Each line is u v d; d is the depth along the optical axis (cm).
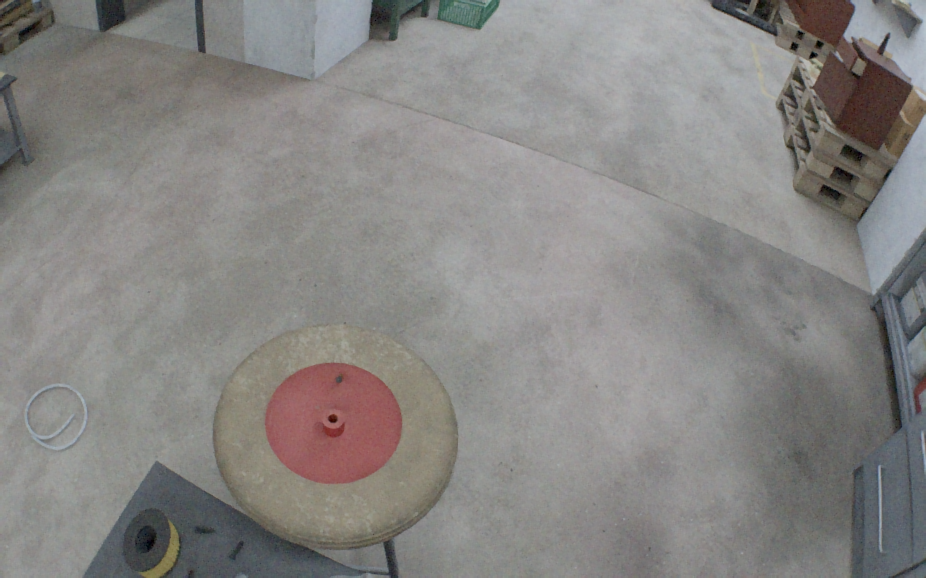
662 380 187.2
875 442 180.4
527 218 230.7
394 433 86.2
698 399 183.9
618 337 196.9
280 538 77.6
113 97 249.7
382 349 93.3
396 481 78.4
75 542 116.3
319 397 89.4
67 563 111.5
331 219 212.9
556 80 317.7
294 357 89.7
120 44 289.3
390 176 234.9
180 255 189.2
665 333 201.6
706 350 199.2
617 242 230.3
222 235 198.8
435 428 85.4
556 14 395.1
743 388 189.9
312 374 90.5
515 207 234.1
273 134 243.3
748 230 253.9
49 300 164.7
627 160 273.0
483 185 240.3
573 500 154.0
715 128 317.6
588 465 162.2
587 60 345.8
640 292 213.4
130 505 74.8
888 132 247.1
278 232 204.2
